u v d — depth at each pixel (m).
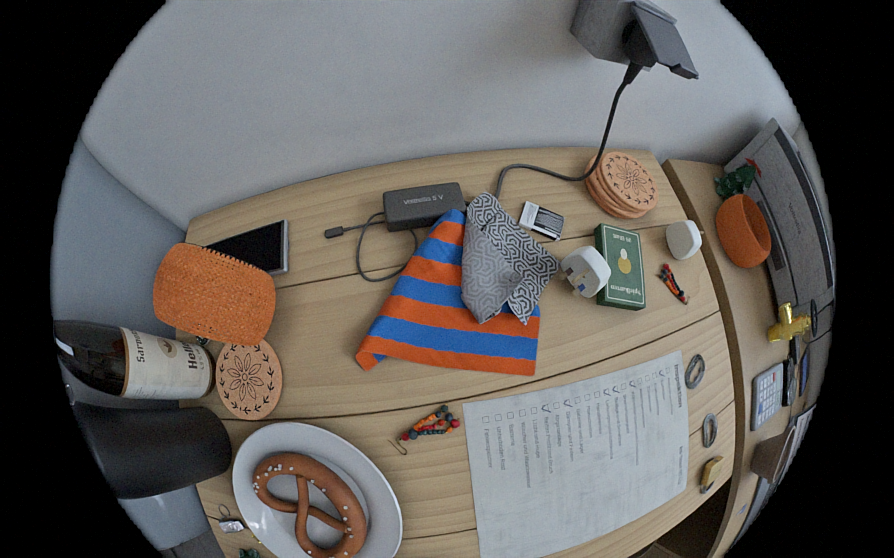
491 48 0.210
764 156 0.248
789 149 0.165
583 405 0.257
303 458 0.217
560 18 0.174
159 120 0.159
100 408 0.081
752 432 0.222
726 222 0.303
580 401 0.258
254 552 0.179
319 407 0.253
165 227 0.295
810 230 0.160
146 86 0.112
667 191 0.350
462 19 0.177
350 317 0.283
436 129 0.310
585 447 0.242
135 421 0.117
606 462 0.235
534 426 0.251
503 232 0.310
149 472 0.099
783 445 0.123
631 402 0.256
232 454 0.228
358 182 0.335
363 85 0.230
